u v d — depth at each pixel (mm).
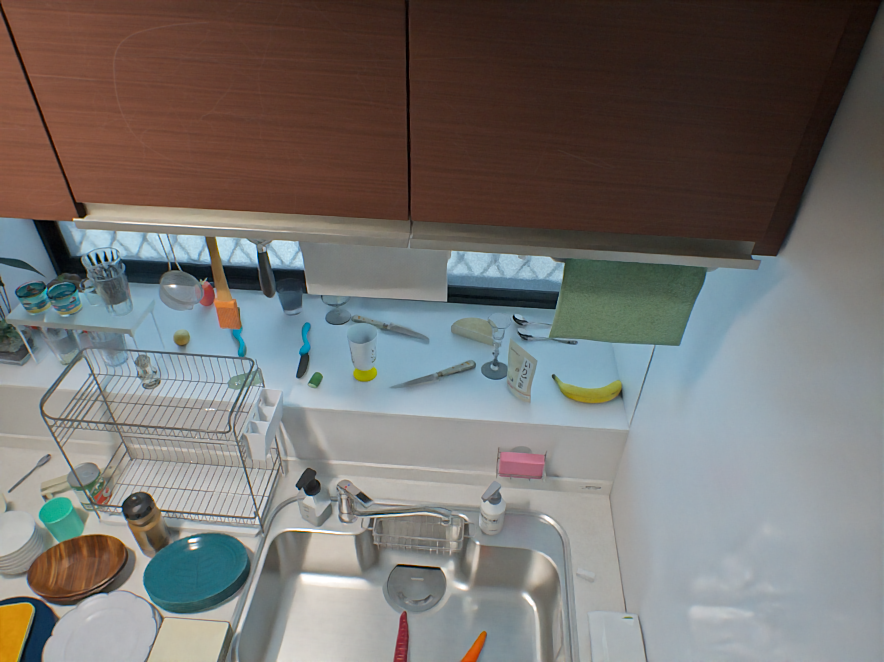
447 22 646
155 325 1777
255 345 1722
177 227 809
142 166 777
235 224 835
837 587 640
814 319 721
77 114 739
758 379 854
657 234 785
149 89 713
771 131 692
